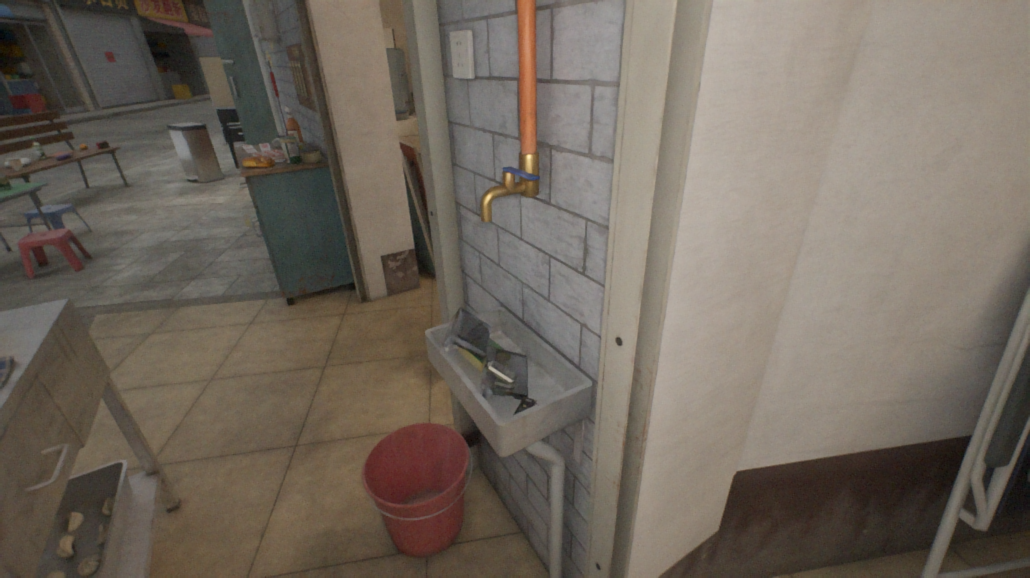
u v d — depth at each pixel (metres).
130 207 4.627
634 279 0.565
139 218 4.287
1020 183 0.771
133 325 2.531
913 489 1.158
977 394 1.019
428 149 1.064
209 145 5.456
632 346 0.603
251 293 2.845
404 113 3.050
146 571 1.140
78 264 3.221
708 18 0.449
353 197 2.439
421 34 0.954
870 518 1.189
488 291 1.115
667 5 0.427
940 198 0.758
